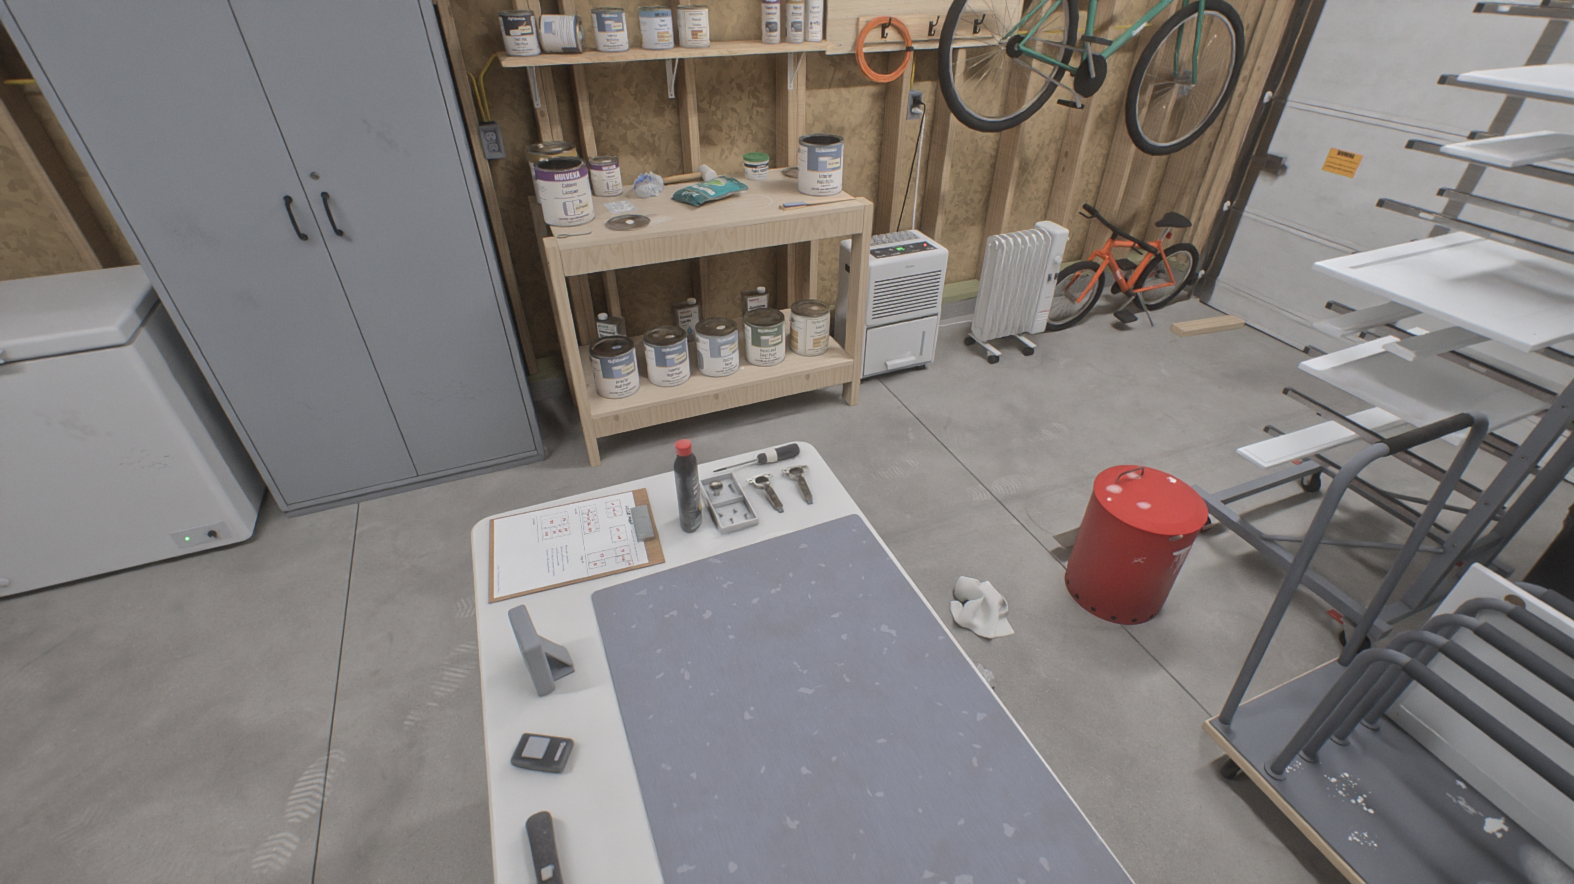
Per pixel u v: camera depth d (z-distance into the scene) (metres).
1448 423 1.391
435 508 2.546
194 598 2.200
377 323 2.245
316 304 2.146
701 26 2.422
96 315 1.942
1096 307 3.936
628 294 3.162
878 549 1.362
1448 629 1.512
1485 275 1.783
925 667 1.146
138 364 1.967
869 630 1.205
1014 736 1.049
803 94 2.835
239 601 2.192
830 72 2.968
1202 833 1.647
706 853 0.914
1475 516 1.823
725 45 2.526
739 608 1.242
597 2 2.508
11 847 1.605
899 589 1.280
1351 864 1.466
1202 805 1.699
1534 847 1.495
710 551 1.361
